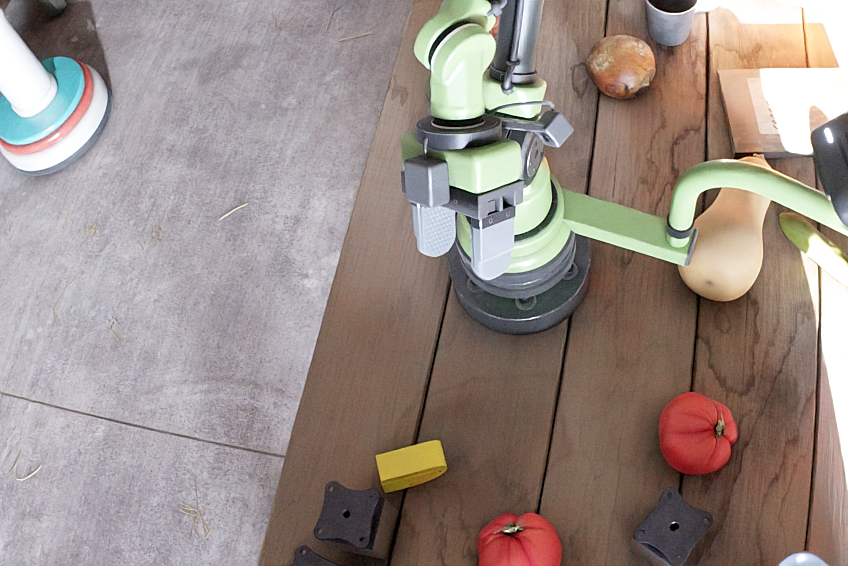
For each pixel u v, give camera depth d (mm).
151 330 2083
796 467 890
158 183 2298
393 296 1098
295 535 979
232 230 2169
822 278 985
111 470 1928
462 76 639
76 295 2185
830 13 1168
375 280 1114
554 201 914
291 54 2417
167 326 2078
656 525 800
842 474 872
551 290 1005
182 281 2130
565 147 1148
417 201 675
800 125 1071
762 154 1050
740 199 975
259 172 2237
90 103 2384
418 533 952
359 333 1084
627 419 962
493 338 1043
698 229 956
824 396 919
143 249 2204
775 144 1066
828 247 964
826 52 1136
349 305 1105
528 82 788
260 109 2341
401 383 1041
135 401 2000
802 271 995
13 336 2171
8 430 2038
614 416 967
